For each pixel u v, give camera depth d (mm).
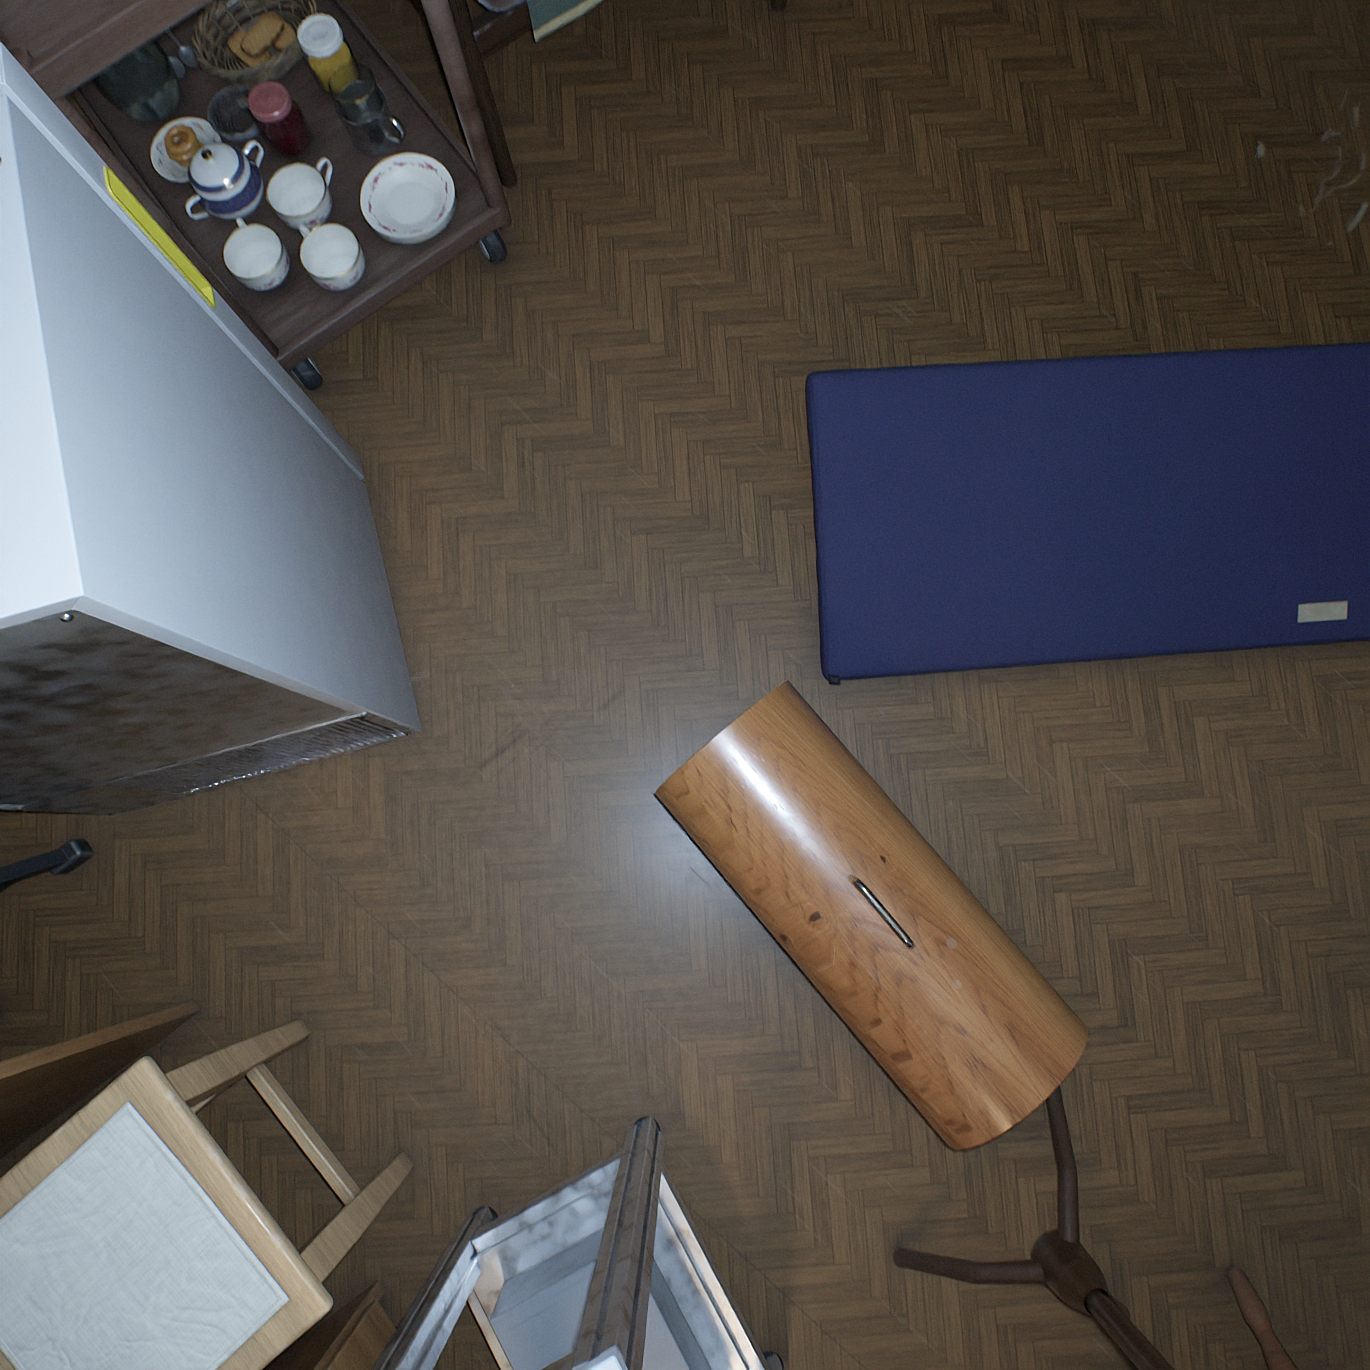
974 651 1442
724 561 1530
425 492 1553
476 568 1533
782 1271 1368
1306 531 1425
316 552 1189
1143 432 1406
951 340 1585
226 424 998
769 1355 1338
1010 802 1468
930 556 1425
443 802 1476
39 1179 981
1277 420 1405
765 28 1681
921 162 1636
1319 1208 1372
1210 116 1647
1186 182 1627
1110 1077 1404
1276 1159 1383
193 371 945
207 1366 950
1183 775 1471
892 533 1420
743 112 1655
